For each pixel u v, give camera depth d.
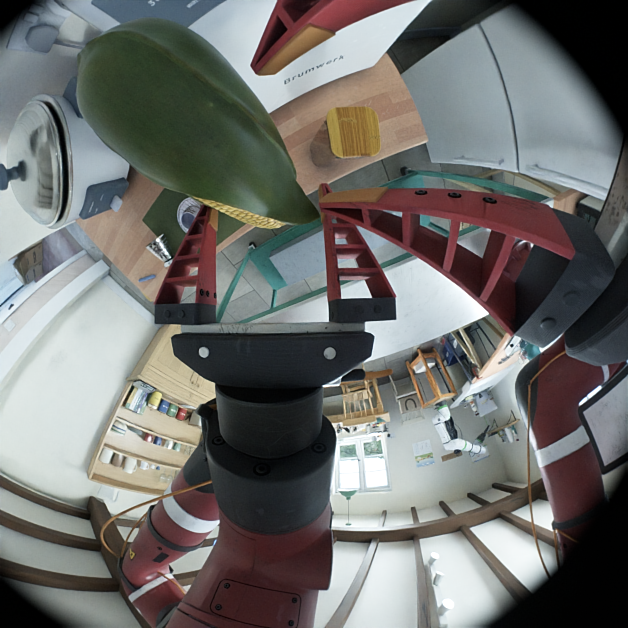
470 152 0.360
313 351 0.076
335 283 0.082
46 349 0.801
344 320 0.079
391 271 0.325
